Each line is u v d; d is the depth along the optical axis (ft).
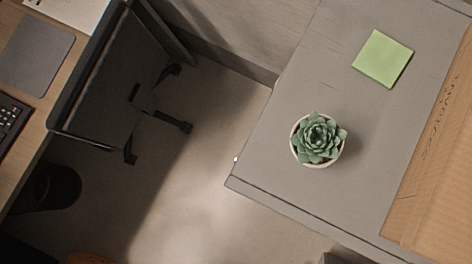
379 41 2.246
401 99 2.237
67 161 6.541
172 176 6.515
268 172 2.180
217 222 6.420
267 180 2.175
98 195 6.470
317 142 1.866
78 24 4.281
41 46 4.247
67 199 6.157
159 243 6.373
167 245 6.370
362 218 2.150
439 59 2.269
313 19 2.298
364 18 2.300
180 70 6.666
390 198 2.164
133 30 4.056
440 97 2.114
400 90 2.244
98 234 6.388
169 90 6.706
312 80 2.250
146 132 6.610
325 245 6.379
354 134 2.210
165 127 6.622
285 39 4.319
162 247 6.365
